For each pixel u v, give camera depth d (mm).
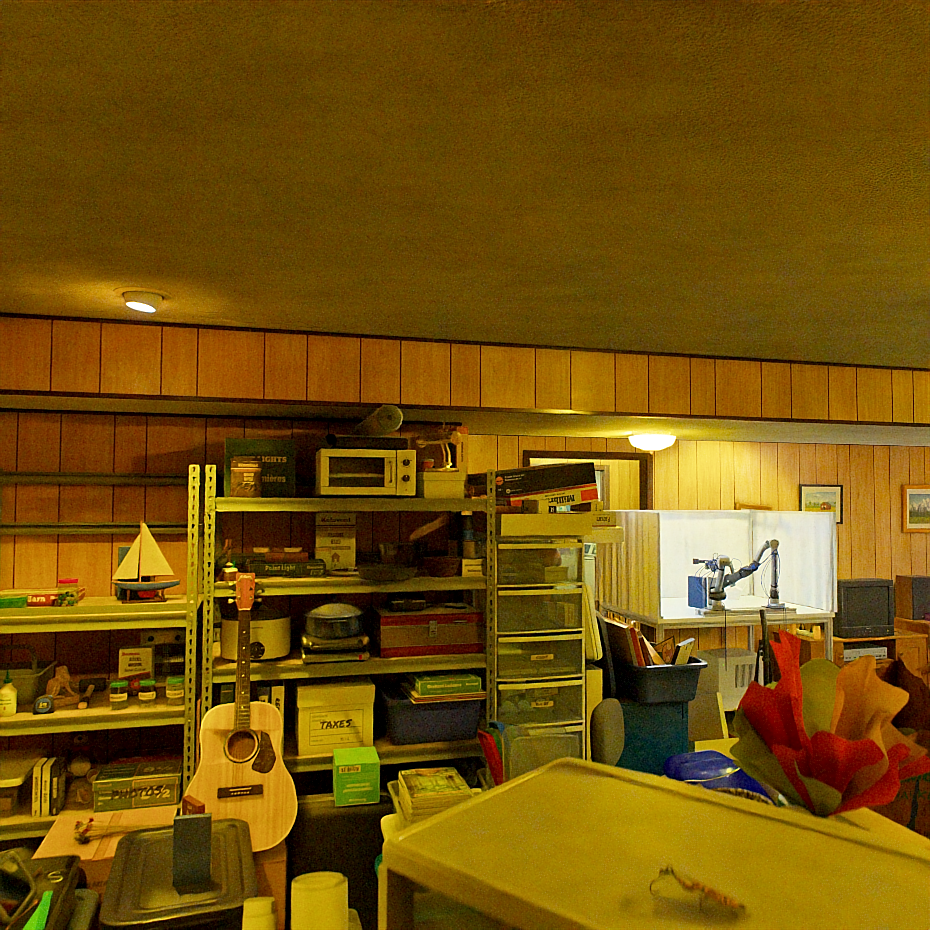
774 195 1785
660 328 3178
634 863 803
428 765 3553
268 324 3132
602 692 3811
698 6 1102
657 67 1258
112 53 1224
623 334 3296
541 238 2085
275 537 3730
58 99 1366
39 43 1198
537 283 2521
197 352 3138
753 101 1364
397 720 3260
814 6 1101
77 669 3477
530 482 3853
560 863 802
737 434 4671
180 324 3112
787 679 1103
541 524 3458
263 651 3151
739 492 6634
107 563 3527
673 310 2874
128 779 2955
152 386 3085
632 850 832
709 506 6551
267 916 1240
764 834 873
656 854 823
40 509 3462
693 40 1183
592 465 3965
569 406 3563
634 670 3612
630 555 5506
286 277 2463
